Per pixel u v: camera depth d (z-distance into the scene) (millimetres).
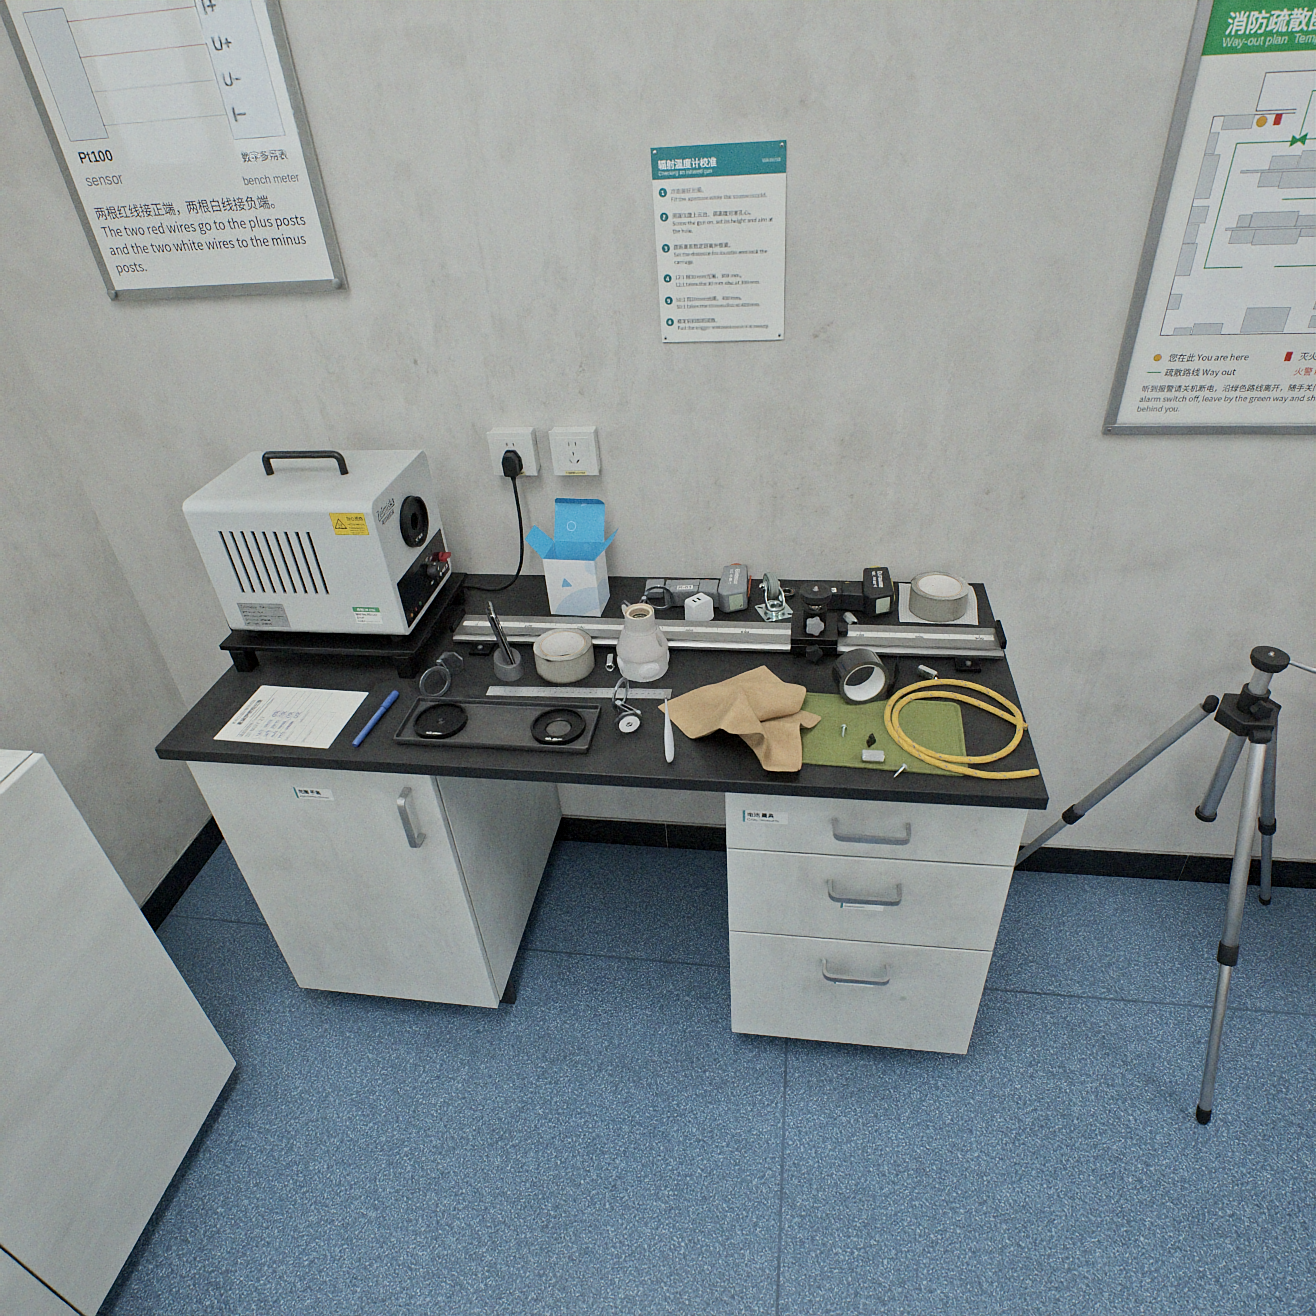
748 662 1517
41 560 1773
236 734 1441
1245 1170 1519
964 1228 1477
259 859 1614
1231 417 1438
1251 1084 1642
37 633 1770
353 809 1491
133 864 2053
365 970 1777
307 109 1383
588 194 1396
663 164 1351
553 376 1579
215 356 1653
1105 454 1511
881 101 1265
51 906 1294
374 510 1386
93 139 1440
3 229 1569
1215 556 1586
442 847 1514
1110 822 1986
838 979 1503
